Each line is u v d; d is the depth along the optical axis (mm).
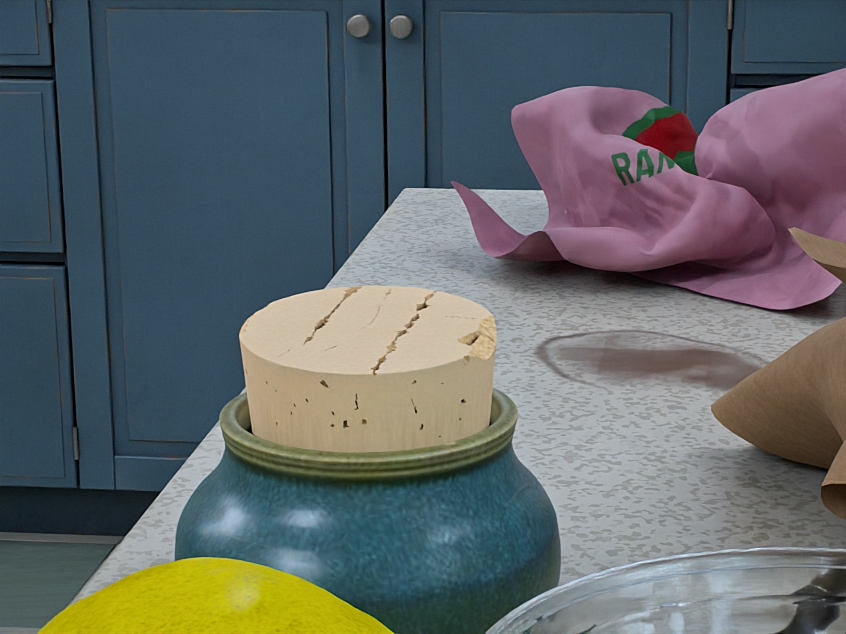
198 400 2979
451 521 464
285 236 2899
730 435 653
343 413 460
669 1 2746
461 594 460
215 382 2969
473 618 462
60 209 2934
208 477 496
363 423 461
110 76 2876
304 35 2823
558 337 761
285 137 2863
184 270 2932
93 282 2953
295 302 500
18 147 2916
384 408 459
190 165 2892
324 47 2823
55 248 2948
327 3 2811
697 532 573
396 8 2793
